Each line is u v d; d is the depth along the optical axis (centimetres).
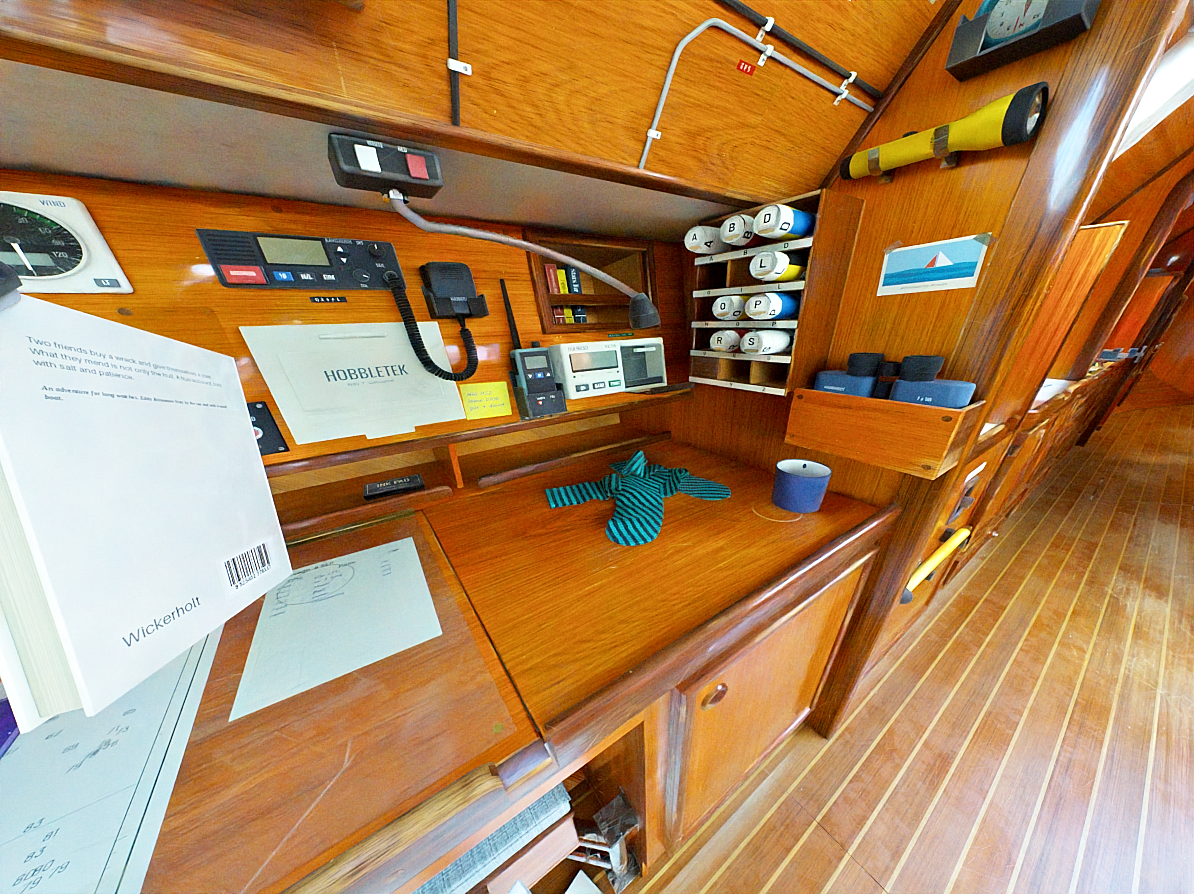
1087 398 164.2
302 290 46.5
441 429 59.5
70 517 14.5
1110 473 227.2
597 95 32.7
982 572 145.2
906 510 58.6
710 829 74.8
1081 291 77.2
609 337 72.6
